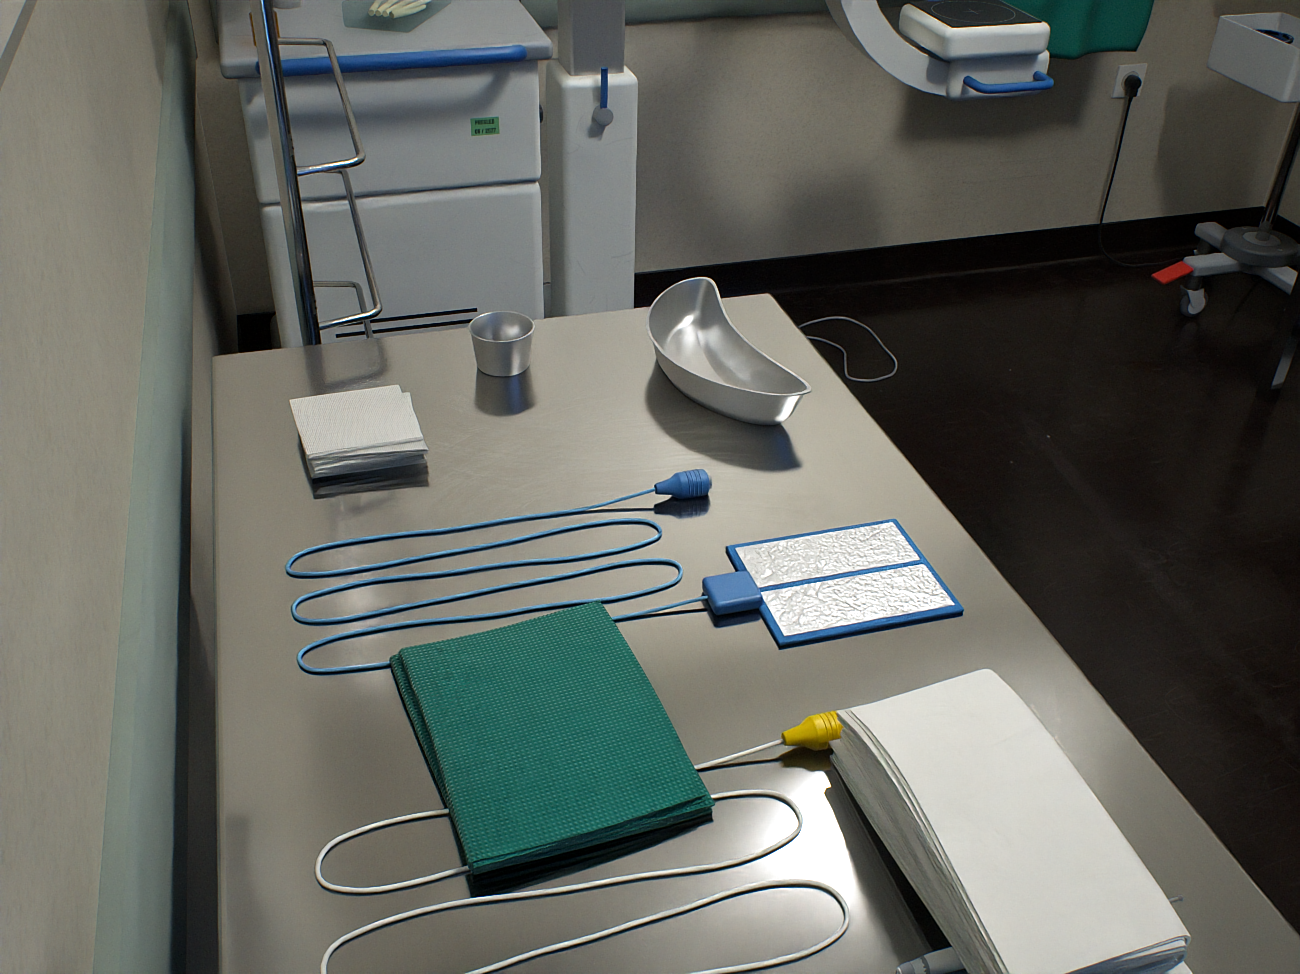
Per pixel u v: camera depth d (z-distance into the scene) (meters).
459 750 0.795
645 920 0.713
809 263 3.267
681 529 1.023
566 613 0.908
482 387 1.203
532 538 1.009
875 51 2.312
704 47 2.866
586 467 1.094
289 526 1.015
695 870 0.743
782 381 1.162
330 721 0.839
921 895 0.714
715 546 1.005
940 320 3.188
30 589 0.649
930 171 3.218
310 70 1.756
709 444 1.128
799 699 0.865
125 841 0.730
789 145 3.065
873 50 2.309
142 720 0.816
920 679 0.884
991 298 3.297
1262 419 2.821
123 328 1.110
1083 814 0.703
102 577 0.846
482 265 2.090
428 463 1.094
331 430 1.089
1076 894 0.657
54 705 0.663
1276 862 1.809
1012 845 0.684
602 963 0.693
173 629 0.975
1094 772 0.815
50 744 0.643
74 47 1.070
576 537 1.011
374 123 1.908
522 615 0.931
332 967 0.687
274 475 1.074
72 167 0.970
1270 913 0.729
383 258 2.034
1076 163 3.330
